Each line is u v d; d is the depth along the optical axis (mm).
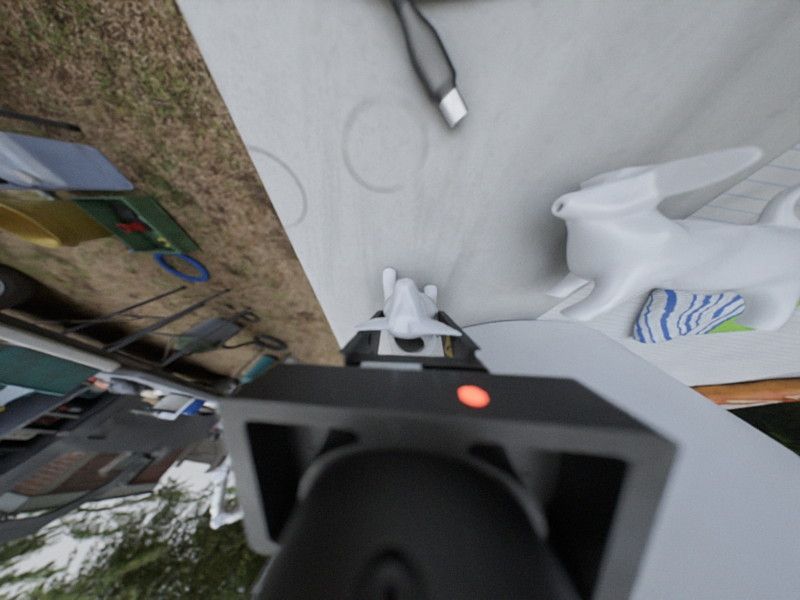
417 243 139
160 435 2337
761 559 59
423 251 144
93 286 1483
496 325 194
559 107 80
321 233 142
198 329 1370
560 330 171
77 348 672
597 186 76
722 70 69
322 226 138
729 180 92
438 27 69
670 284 94
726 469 79
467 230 127
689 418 99
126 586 3282
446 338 105
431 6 66
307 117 92
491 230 125
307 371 53
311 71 81
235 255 1036
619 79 73
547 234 123
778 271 80
